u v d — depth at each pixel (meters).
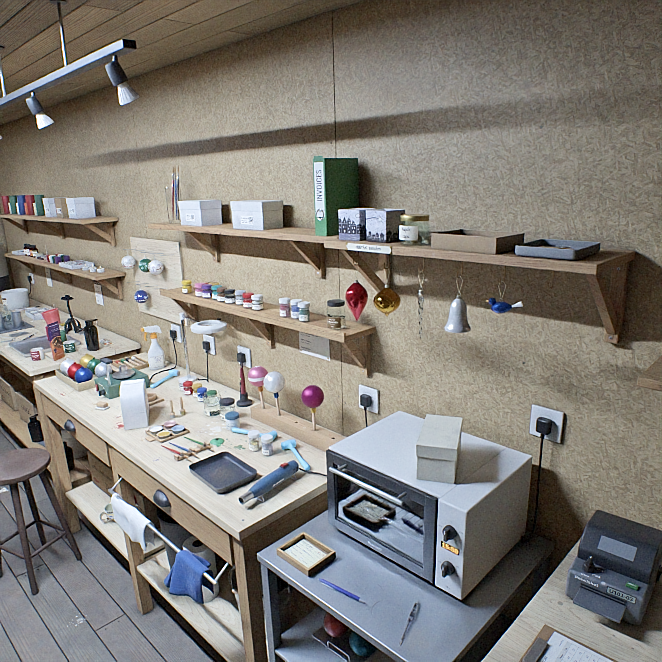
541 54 1.187
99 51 1.232
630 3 1.042
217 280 2.317
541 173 1.249
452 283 1.491
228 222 2.167
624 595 1.023
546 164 1.236
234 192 2.095
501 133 1.295
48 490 2.443
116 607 2.292
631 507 1.271
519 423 1.439
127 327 3.093
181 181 2.346
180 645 2.094
